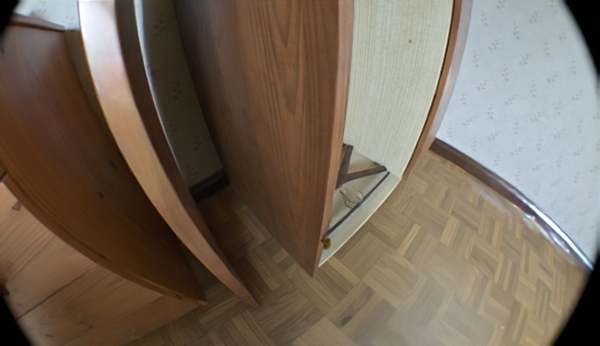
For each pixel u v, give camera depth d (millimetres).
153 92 445
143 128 82
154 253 351
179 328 373
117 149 437
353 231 515
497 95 497
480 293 346
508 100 458
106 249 184
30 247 63
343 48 109
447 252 500
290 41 134
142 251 300
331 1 88
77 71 247
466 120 690
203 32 260
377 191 618
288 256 574
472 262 441
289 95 174
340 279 503
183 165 642
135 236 308
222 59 252
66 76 189
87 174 220
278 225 473
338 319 410
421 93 443
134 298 217
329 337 372
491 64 457
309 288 490
